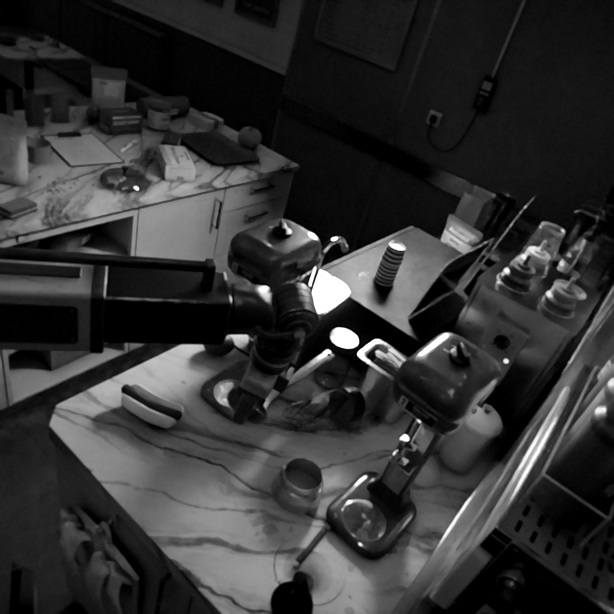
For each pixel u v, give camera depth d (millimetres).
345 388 1220
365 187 3485
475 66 2802
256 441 1145
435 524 1082
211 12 3784
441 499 1139
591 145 2586
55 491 1871
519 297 1217
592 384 764
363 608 903
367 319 1395
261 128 3861
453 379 767
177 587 968
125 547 1067
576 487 567
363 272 1531
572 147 2643
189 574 878
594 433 546
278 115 3724
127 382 1189
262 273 944
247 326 710
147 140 2361
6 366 1853
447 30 2827
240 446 1124
